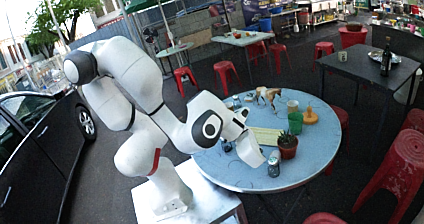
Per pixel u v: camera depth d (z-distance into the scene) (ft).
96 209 5.258
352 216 3.176
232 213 2.317
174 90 12.214
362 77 3.460
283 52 13.163
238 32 11.078
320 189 4.082
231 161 2.639
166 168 2.151
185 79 12.707
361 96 6.502
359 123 5.395
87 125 9.045
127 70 1.427
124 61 1.415
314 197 3.966
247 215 4.142
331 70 4.475
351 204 3.421
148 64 1.503
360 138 4.885
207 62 15.642
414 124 2.845
